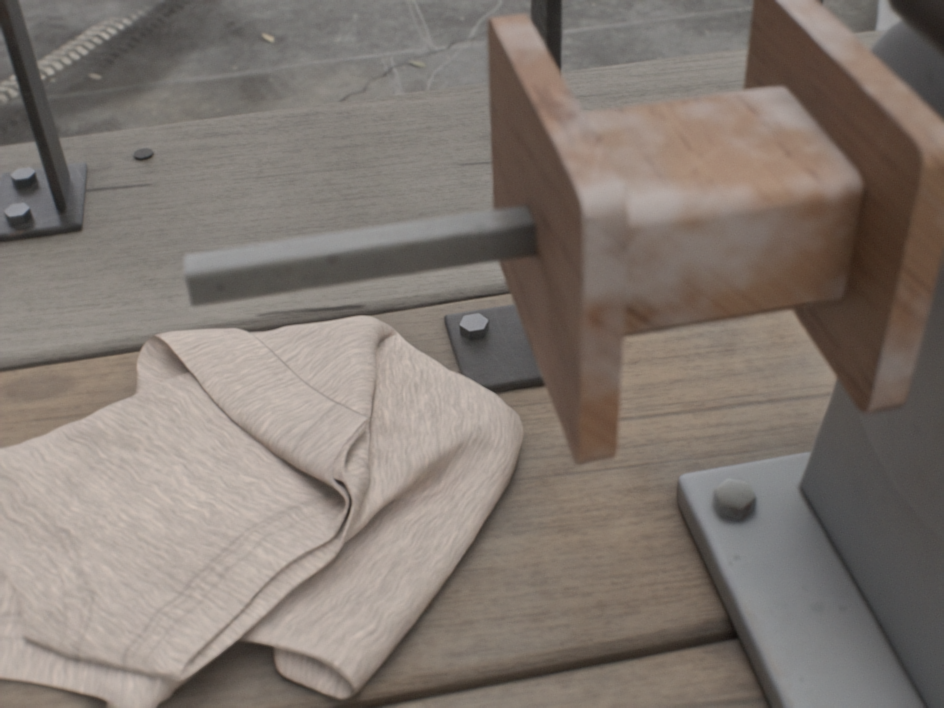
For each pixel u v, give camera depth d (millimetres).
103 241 566
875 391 248
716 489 400
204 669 378
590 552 408
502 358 482
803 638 361
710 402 463
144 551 400
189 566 390
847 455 365
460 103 655
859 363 252
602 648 380
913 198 220
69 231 571
